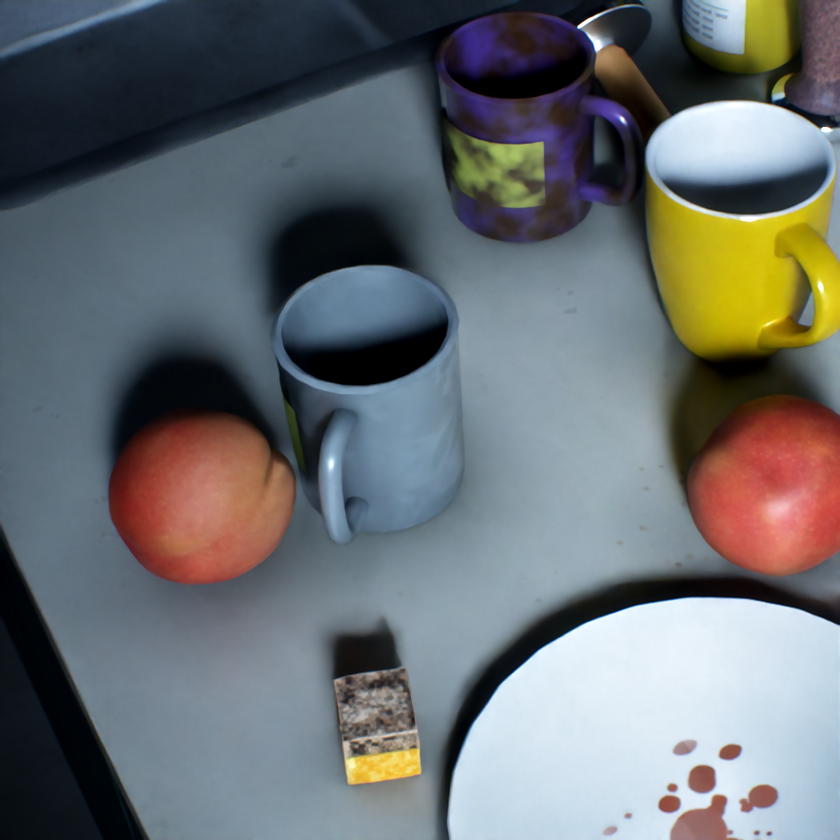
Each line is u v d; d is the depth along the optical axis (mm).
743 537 802
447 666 823
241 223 1033
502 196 980
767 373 927
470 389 935
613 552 859
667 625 807
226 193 1052
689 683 797
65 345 979
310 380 813
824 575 840
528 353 949
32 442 933
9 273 1021
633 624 808
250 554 830
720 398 918
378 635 837
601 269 987
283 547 875
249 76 1446
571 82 942
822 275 833
